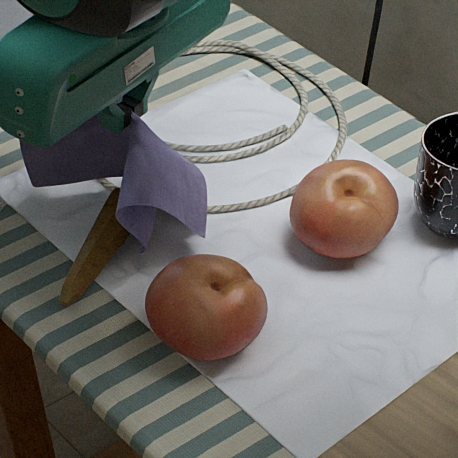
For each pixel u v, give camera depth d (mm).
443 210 900
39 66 738
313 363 858
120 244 923
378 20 1080
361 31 1230
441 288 909
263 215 964
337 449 795
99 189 986
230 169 1003
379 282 913
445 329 880
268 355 863
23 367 1205
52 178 953
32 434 1299
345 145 1025
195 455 806
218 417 828
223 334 814
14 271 925
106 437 1827
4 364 1181
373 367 855
